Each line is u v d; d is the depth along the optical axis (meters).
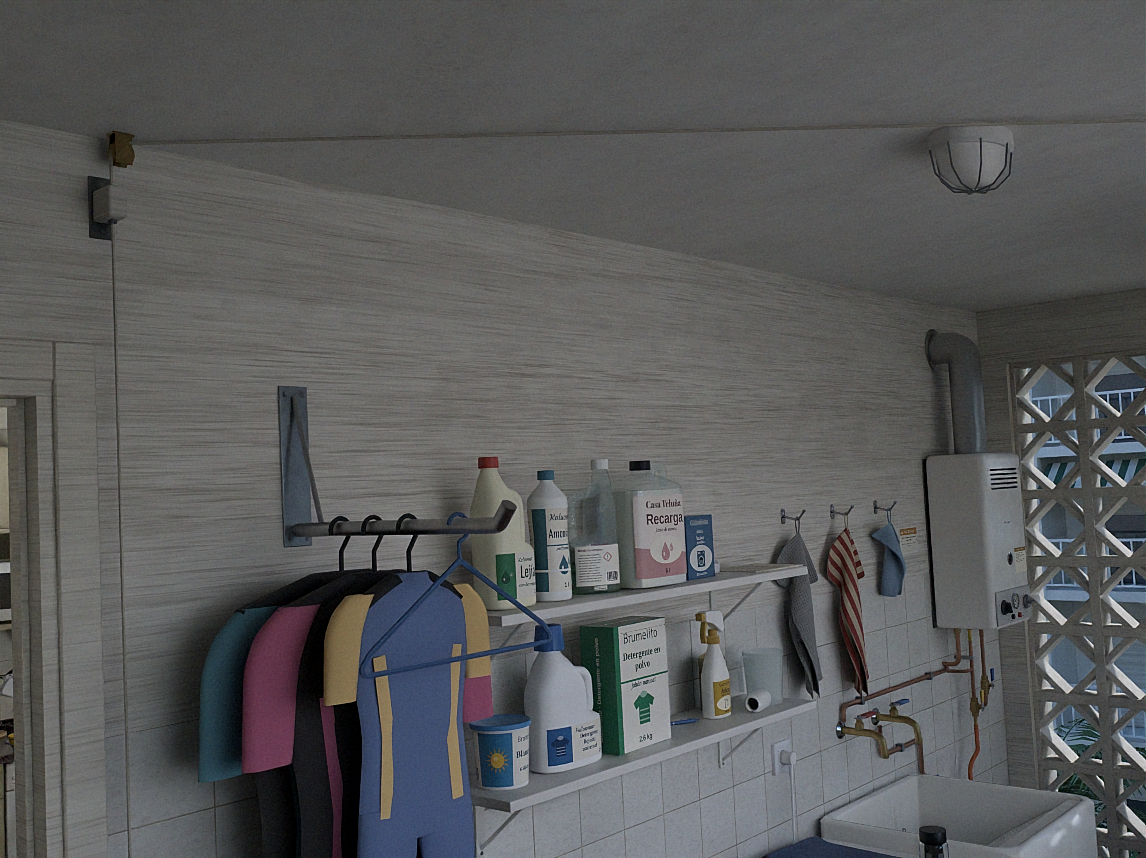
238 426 2.008
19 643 1.752
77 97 1.670
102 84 1.624
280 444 2.066
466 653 1.939
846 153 2.163
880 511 3.741
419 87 1.700
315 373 2.137
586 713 2.377
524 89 1.731
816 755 3.337
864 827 3.181
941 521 3.937
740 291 3.225
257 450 2.033
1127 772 4.090
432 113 1.818
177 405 1.925
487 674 1.962
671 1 1.441
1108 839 4.130
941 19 1.542
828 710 3.406
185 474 1.927
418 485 2.301
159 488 1.890
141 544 1.860
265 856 1.835
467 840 1.904
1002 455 3.975
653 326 2.915
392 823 1.785
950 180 2.084
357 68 1.613
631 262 2.868
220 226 2.012
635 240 2.837
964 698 4.105
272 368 2.069
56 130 1.808
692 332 3.039
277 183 2.107
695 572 2.731
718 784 2.972
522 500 2.517
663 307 2.952
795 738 3.261
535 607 2.266
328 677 1.731
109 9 1.383
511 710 2.445
